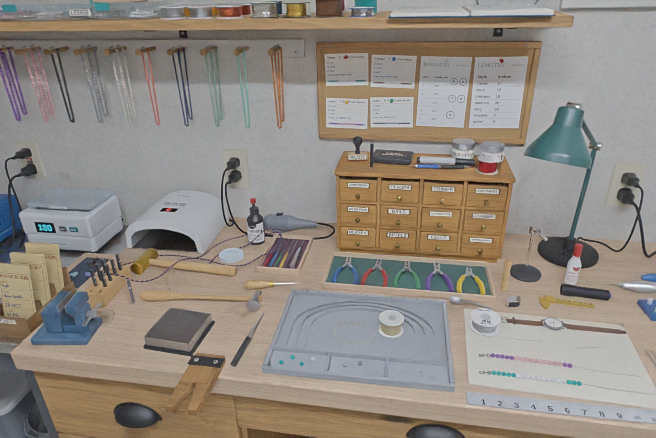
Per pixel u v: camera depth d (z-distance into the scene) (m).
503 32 1.076
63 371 0.902
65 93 1.332
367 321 0.957
